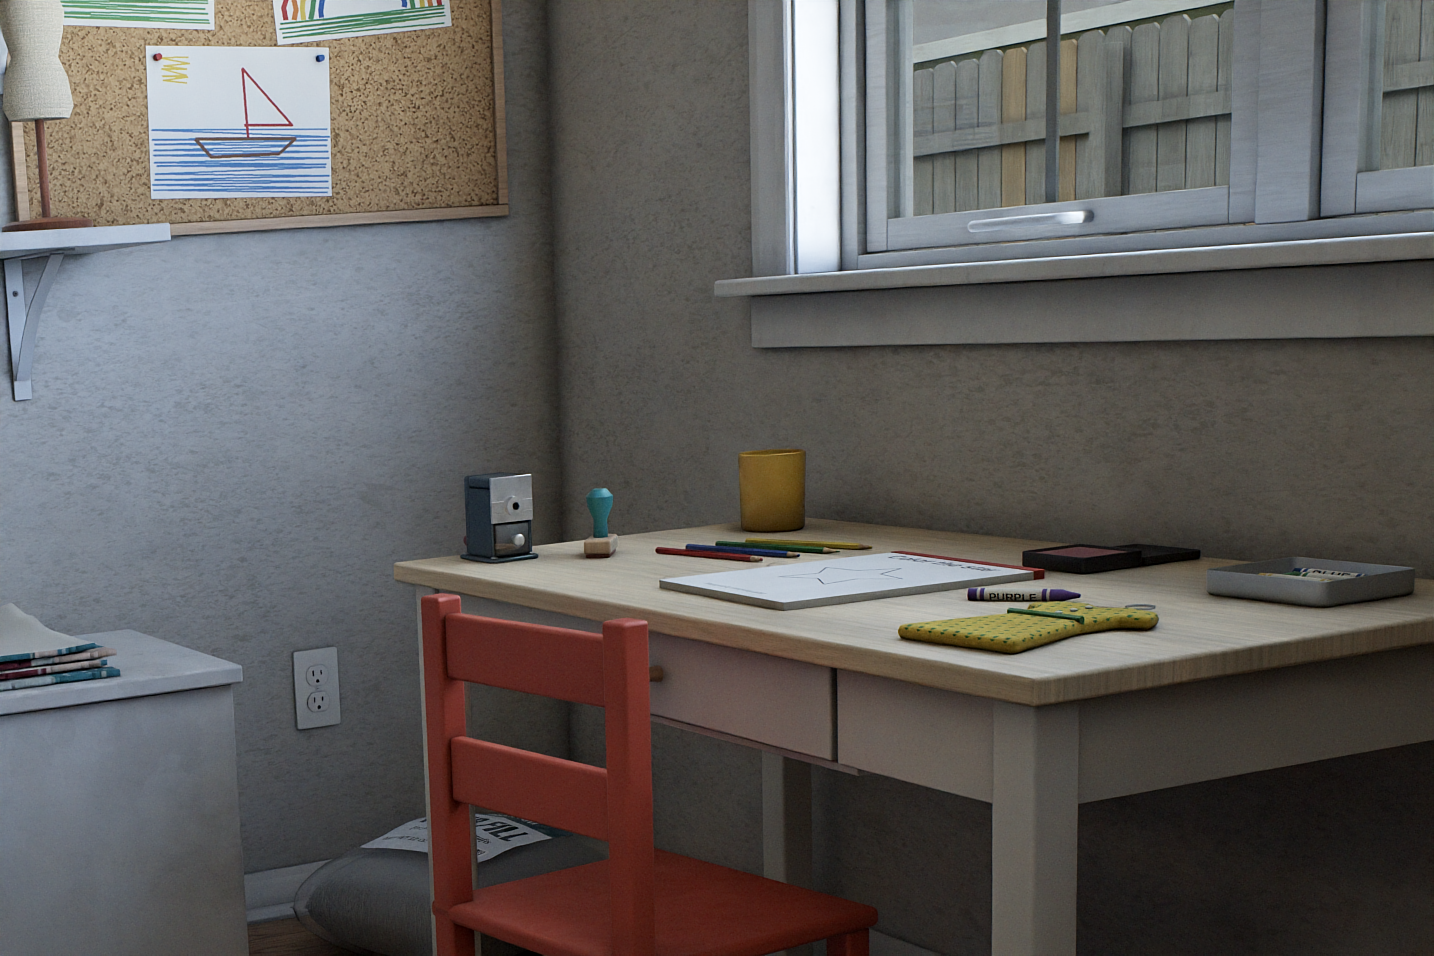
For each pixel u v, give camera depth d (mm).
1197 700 1615
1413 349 1837
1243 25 2043
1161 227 2166
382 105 2967
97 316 2881
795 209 2583
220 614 3011
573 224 3046
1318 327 1907
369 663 3105
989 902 2423
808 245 2593
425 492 3093
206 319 2936
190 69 2863
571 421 3119
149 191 2870
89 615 2944
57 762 2492
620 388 2988
